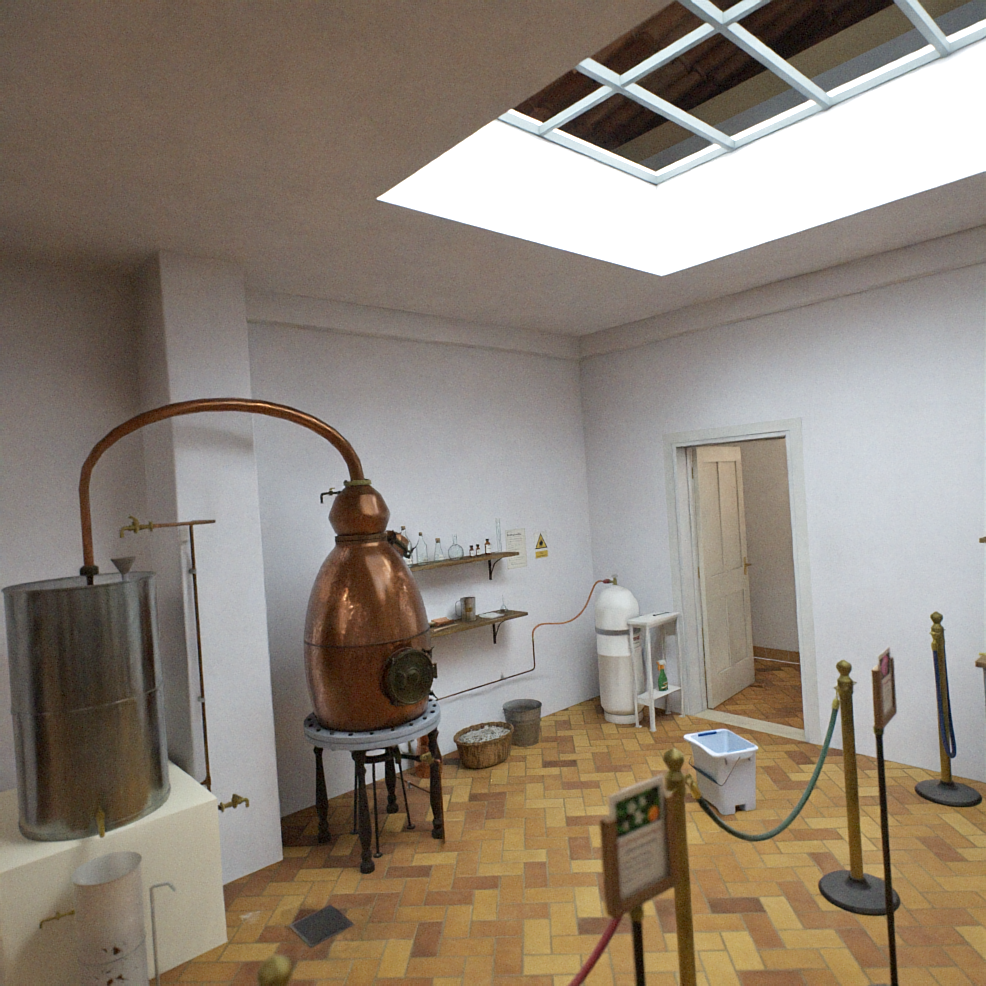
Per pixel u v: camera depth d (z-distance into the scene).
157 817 2.692
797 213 3.516
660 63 2.926
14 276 3.199
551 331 5.426
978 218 3.502
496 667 5.070
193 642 3.229
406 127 2.278
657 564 5.334
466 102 2.155
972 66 2.937
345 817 3.889
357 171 2.562
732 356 4.781
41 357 3.257
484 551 5.037
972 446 3.764
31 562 3.199
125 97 2.013
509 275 3.931
